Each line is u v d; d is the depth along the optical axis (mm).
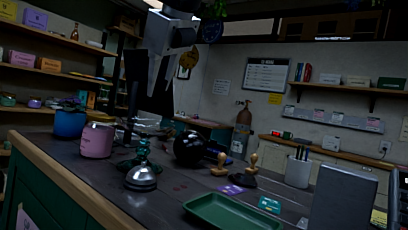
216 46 3512
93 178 542
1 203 1856
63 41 1884
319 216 459
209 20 3416
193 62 3437
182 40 451
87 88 2388
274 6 3002
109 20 4227
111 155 747
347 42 2476
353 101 2403
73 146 770
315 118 2575
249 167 853
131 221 394
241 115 2915
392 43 2247
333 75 2365
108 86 3769
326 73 2575
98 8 4028
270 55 2984
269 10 3049
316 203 464
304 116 2646
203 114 3563
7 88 1861
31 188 712
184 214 451
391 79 2082
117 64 2218
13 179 808
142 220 404
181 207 478
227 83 3338
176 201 501
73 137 855
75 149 741
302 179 756
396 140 2174
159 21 426
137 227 380
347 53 2468
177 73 3966
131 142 955
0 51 1563
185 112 3789
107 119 688
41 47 2000
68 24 2140
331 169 453
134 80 1007
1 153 1614
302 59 2741
